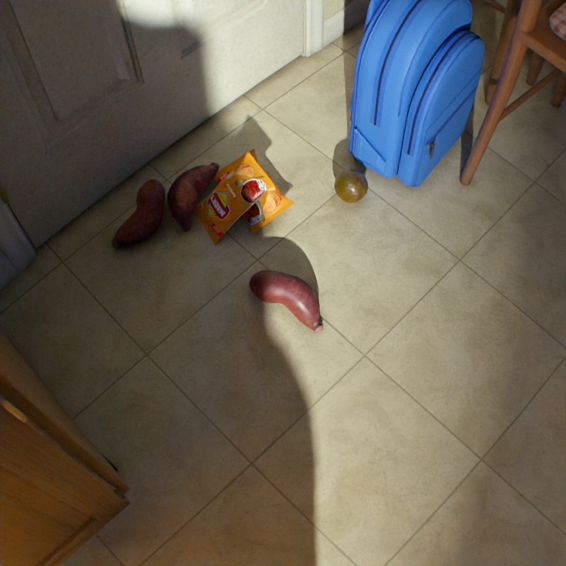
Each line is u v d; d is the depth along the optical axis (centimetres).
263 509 116.3
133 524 115.2
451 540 112.3
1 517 74.8
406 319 133.0
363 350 130.2
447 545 112.0
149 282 138.5
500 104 127.0
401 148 139.3
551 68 166.8
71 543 98.8
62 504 88.1
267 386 127.2
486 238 141.4
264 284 128.9
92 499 93.1
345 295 135.9
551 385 125.3
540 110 159.2
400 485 117.5
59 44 109.4
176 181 142.2
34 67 108.9
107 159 140.5
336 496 117.0
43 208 135.1
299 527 114.6
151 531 114.6
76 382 128.4
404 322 132.7
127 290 137.7
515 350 129.1
